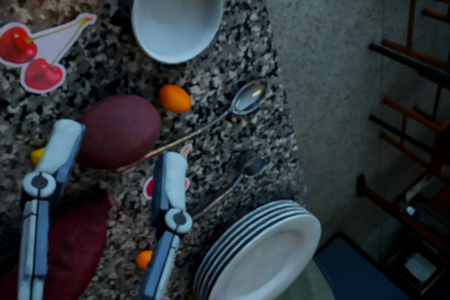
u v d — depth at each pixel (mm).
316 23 1851
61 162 157
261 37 403
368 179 3210
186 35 333
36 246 130
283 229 546
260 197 567
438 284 4342
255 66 420
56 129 168
